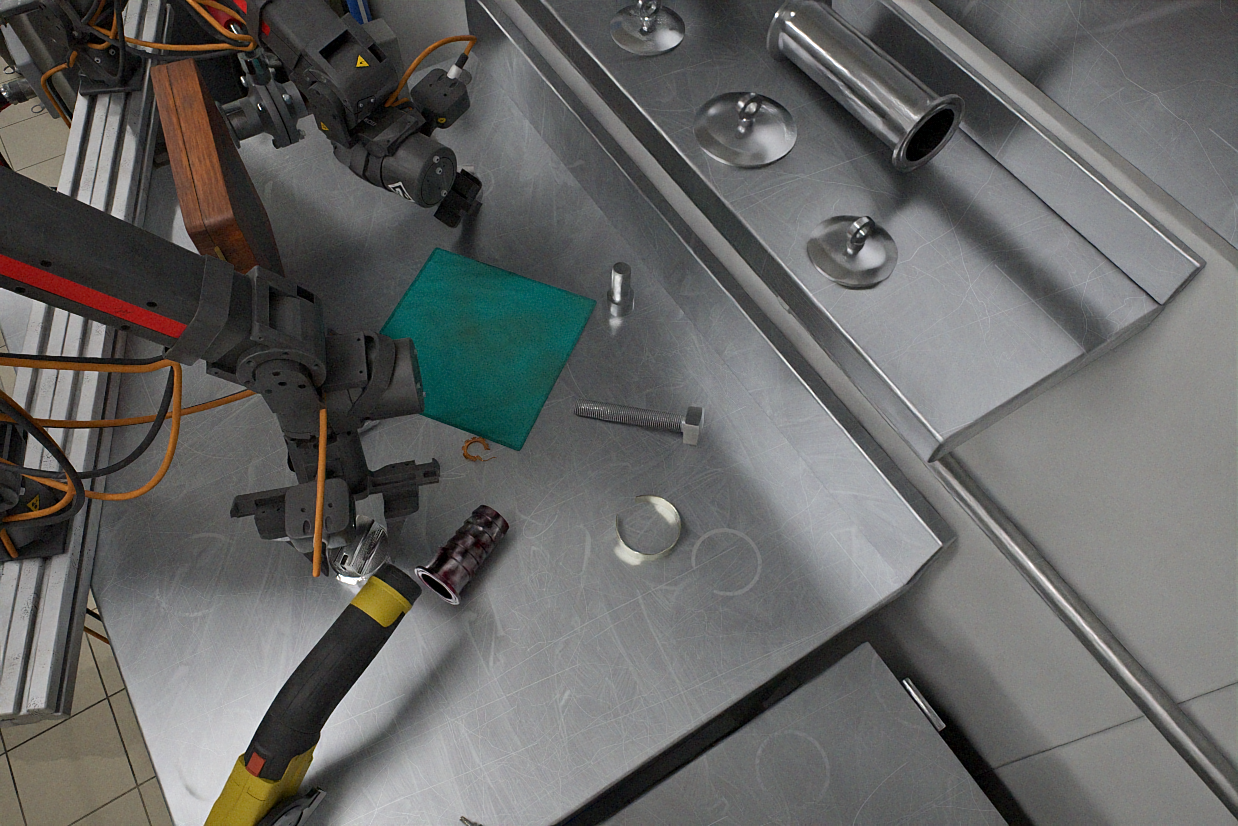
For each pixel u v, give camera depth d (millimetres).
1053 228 505
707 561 821
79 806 1518
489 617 790
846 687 773
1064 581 659
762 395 889
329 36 756
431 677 762
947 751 749
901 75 502
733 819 718
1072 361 460
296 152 1069
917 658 952
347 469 713
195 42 1408
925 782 736
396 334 938
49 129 2322
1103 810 775
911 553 776
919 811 725
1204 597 559
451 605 794
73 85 1356
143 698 747
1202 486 521
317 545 615
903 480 757
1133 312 477
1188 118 410
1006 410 455
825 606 802
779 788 731
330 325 943
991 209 512
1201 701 606
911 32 541
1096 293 483
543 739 739
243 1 745
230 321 571
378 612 658
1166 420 521
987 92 513
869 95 507
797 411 838
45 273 499
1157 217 465
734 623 792
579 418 894
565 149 1042
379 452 869
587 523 837
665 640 783
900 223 504
